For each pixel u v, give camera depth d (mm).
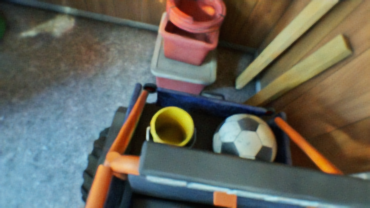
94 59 1443
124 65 1459
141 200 627
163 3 1406
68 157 1115
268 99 1123
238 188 254
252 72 1317
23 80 1283
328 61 796
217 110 784
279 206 495
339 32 823
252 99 1265
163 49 1234
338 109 758
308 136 889
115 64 1451
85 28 1564
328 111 804
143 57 1519
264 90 1166
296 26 982
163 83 1286
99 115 1256
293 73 969
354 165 650
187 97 725
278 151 715
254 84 1568
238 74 1589
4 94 1220
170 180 251
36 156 1090
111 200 557
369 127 625
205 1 1135
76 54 1439
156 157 253
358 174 605
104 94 1328
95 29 1575
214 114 821
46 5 1560
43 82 1298
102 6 1500
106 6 1495
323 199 262
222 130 659
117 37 1571
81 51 1457
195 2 1220
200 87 1276
